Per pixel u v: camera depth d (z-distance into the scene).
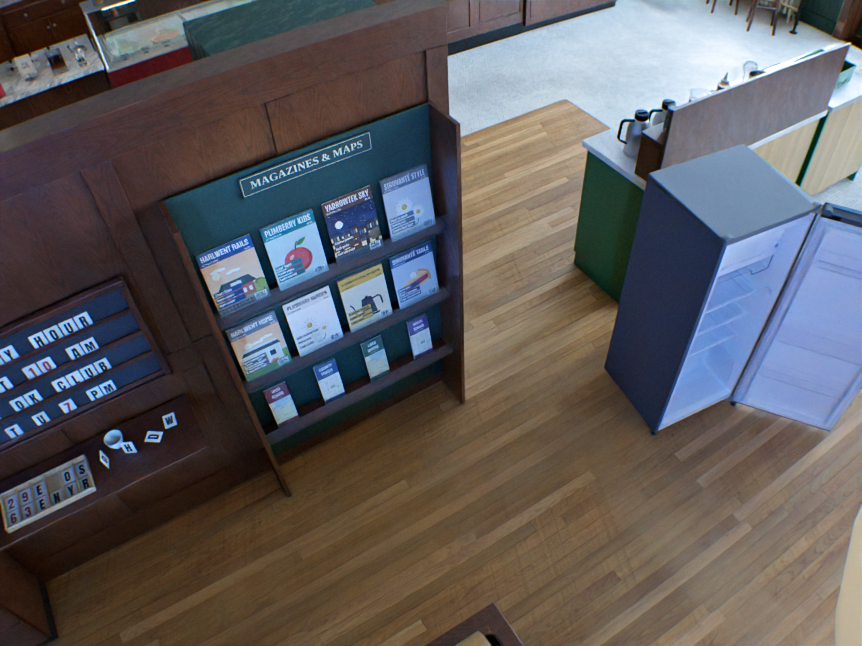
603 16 6.785
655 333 3.035
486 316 3.979
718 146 3.348
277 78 2.039
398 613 2.835
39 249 1.968
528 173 4.922
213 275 2.343
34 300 2.065
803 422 3.274
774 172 2.656
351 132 2.304
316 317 2.761
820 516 3.018
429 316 3.223
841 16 6.260
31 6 5.861
